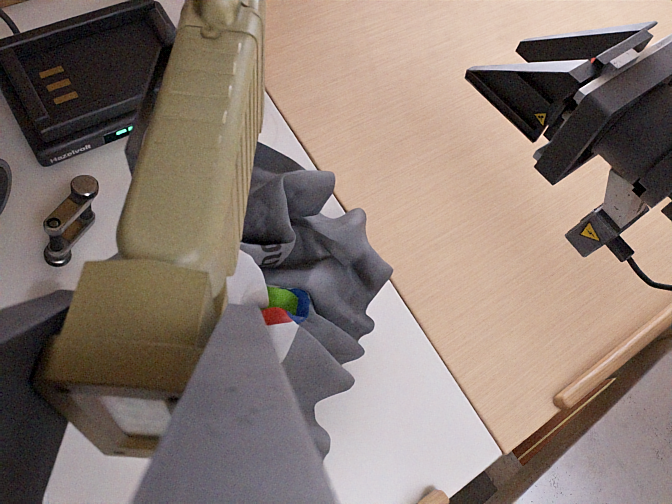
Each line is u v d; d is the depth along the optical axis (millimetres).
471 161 591
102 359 87
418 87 611
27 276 453
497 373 512
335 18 620
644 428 567
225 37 144
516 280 551
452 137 597
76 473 411
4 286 447
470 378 504
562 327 543
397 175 564
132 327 92
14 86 462
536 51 418
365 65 606
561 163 353
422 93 609
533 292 550
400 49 625
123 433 115
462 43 648
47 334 91
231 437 54
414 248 539
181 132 124
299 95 573
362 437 465
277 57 584
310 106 571
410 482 461
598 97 314
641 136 327
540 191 596
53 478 407
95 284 96
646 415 572
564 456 538
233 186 123
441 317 520
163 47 153
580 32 389
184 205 114
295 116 563
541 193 596
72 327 91
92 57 506
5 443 79
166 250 108
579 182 612
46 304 99
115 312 93
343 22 621
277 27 598
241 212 147
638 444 559
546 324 541
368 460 460
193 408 60
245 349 84
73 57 502
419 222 551
